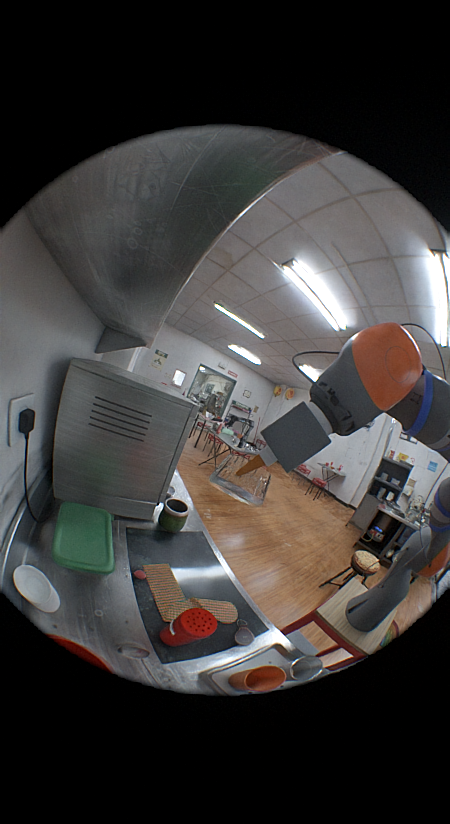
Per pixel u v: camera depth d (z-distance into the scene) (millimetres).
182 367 5540
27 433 170
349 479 3646
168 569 293
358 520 2165
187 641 80
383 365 154
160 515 462
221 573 336
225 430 3249
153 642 80
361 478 3369
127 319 341
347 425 190
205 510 1870
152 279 147
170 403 397
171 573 284
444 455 170
